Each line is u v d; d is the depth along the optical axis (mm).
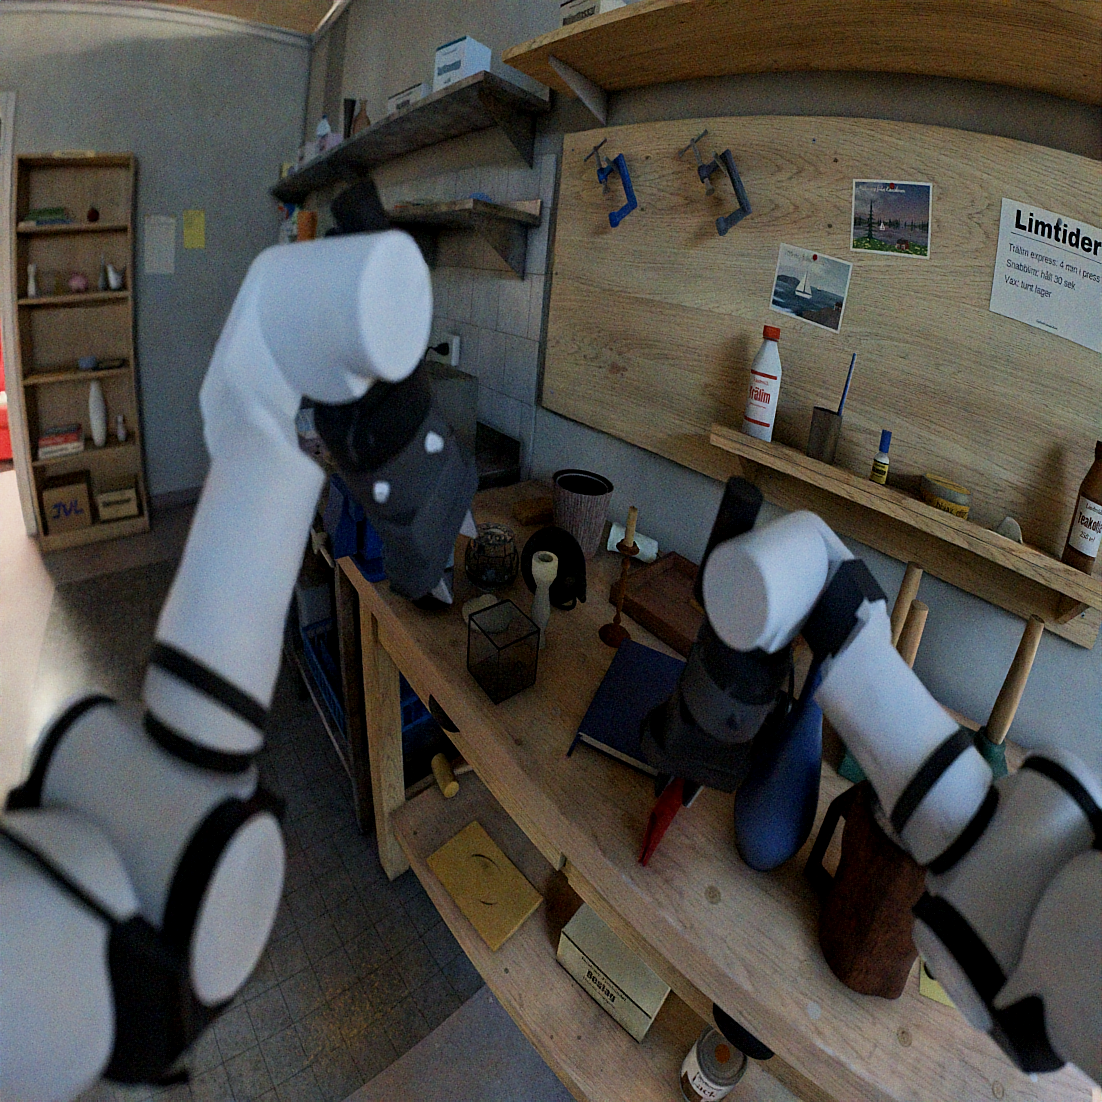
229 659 193
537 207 1269
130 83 1968
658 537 1109
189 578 195
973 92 520
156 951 105
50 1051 56
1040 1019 94
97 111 1864
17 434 1861
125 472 2460
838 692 276
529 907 938
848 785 522
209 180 2510
